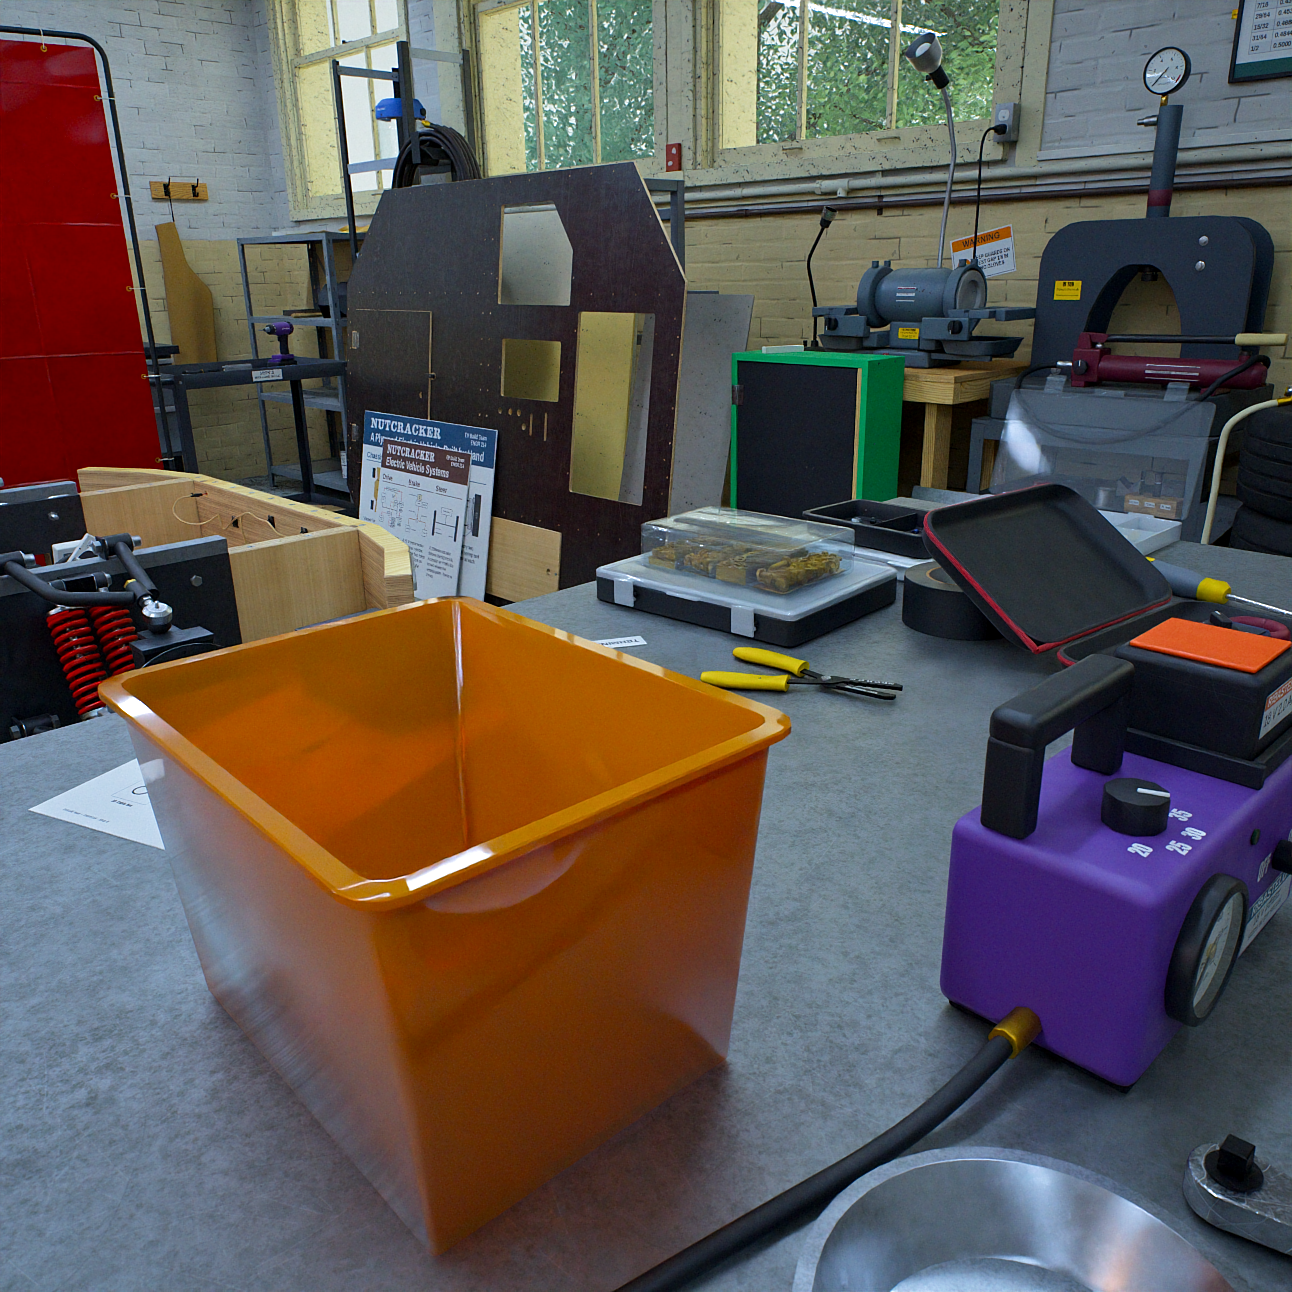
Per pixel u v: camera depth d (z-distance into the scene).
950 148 3.382
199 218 6.250
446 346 4.041
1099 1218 0.381
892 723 0.851
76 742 0.846
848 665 0.975
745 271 4.117
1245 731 0.514
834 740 0.823
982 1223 0.393
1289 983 0.540
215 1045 0.511
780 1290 0.384
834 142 3.769
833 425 3.096
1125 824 0.473
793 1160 0.439
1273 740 0.538
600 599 1.175
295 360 4.994
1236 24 2.776
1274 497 2.303
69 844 0.695
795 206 3.885
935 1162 0.394
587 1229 0.410
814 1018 0.522
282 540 1.958
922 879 0.637
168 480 2.547
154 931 0.601
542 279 4.068
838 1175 0.420
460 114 5.071
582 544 3.627
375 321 4.350
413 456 4.236
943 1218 0.392
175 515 2.464
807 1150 0.444
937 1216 0.391
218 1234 0.411
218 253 6.368
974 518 1.068
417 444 4.215
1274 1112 0.459
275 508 2.268
